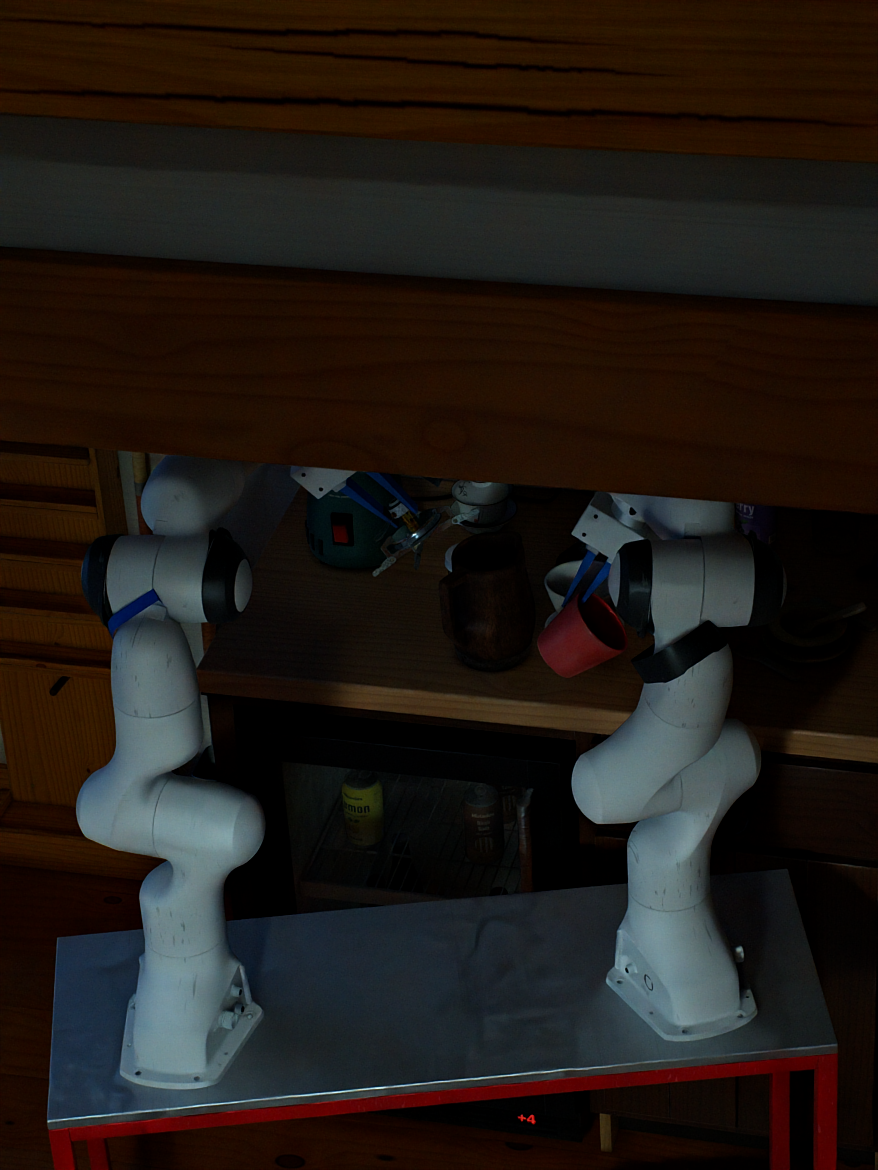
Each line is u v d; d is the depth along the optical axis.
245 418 2.006
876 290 1.862
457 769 4.412
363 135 1.793
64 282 1.982
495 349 1.928
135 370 2.007
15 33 1.810
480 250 1.916
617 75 1.727
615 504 4.187
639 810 3.857
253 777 4.518
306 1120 4.935
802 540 4.640
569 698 4.315
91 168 1.955
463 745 4.409
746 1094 4.640
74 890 5.481
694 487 1.947
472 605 4.324
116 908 5.430
